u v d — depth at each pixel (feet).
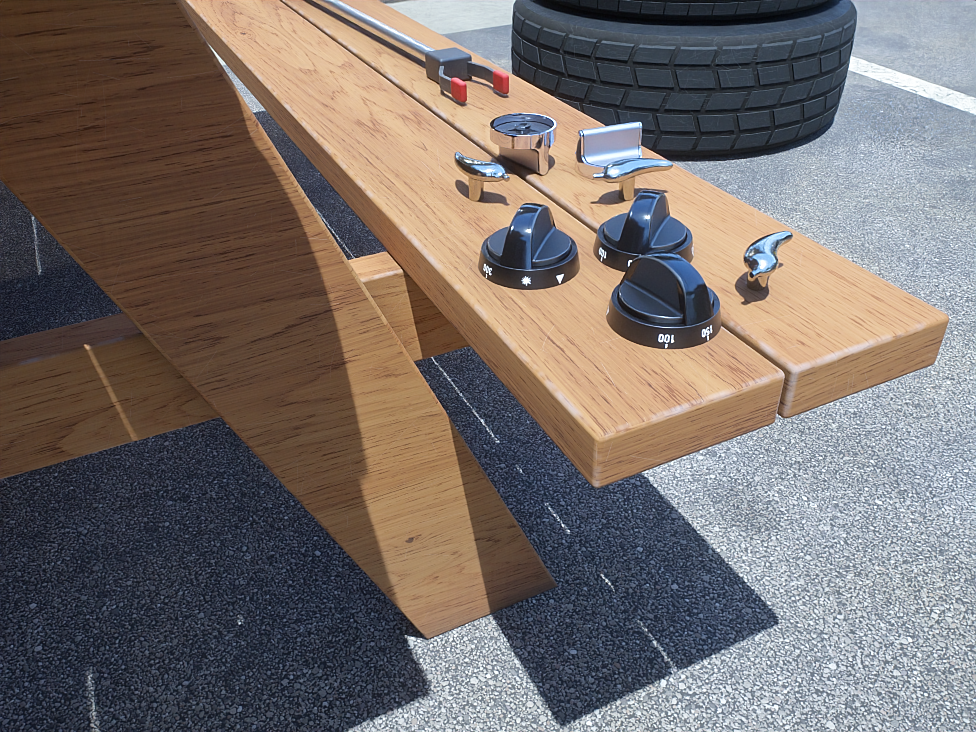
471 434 3.676
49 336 1.972
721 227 2.084
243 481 3.461
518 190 2.291
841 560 3.057
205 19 3.972
